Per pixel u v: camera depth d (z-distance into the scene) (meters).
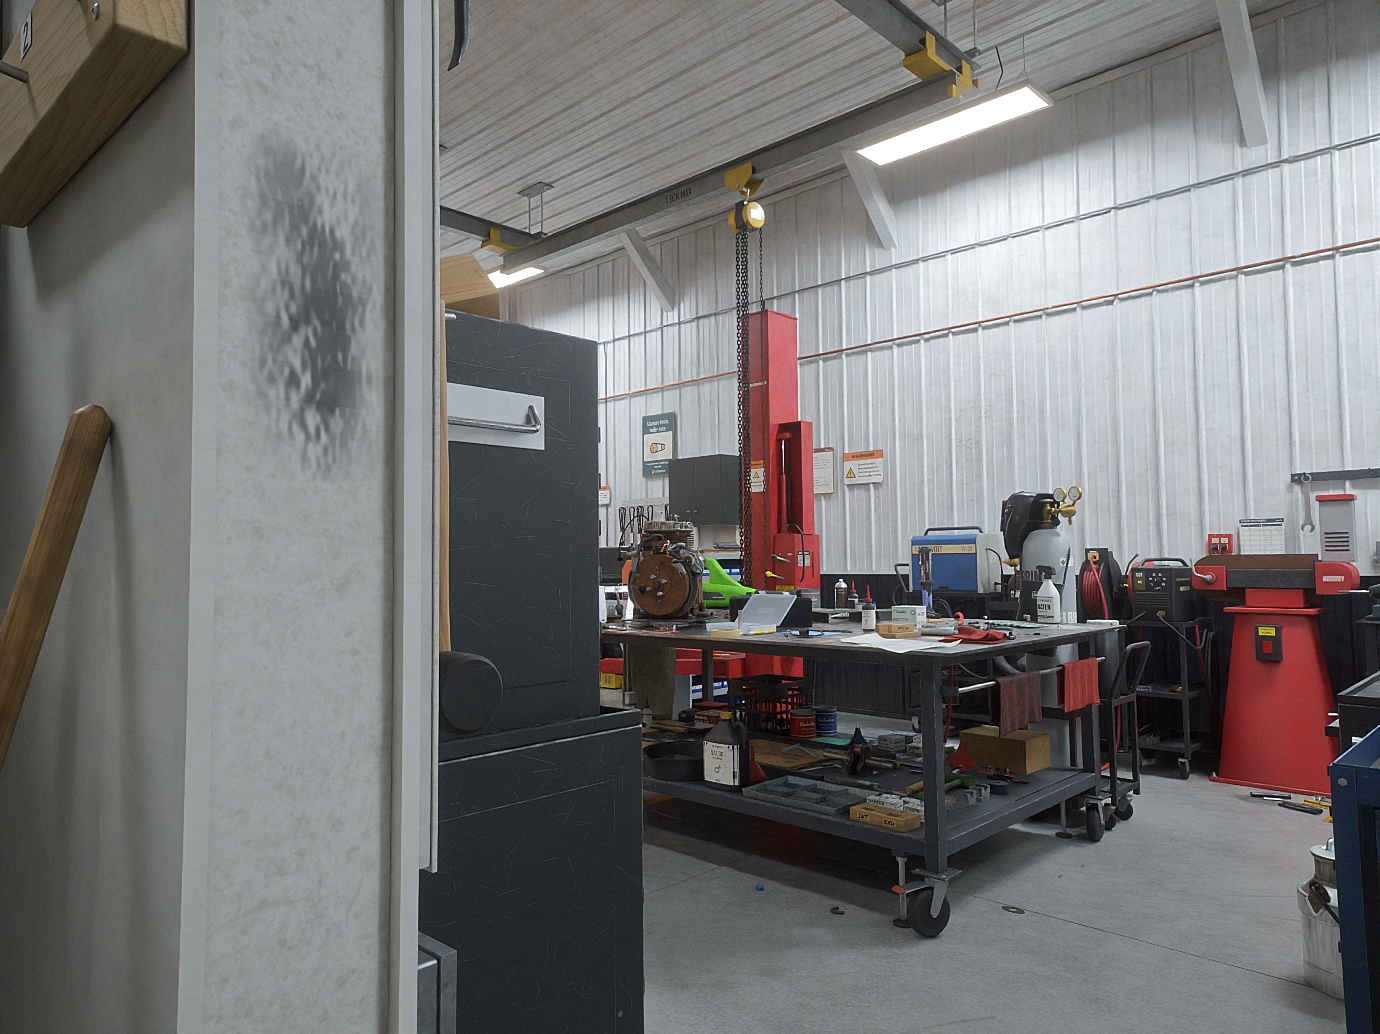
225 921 0.527
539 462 1.112
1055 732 4.226
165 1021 0.508
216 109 0.531
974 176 6.590
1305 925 2.615
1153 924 3.017
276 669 0.553
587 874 1.087
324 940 0.567
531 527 1.099
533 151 7.006
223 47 0.548
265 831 0.544
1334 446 5.101
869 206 6.889
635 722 1.154
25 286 0.797
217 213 0.528
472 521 1.040
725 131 6.739
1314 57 5.230
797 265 7.676
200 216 0.522
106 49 0.524
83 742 0.637
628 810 1.139
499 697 0.690
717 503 7.789
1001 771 3.888
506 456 1.078
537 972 1.030
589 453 1.171
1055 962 2.736
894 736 4.355
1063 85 6.171
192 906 0.503
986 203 6.537
